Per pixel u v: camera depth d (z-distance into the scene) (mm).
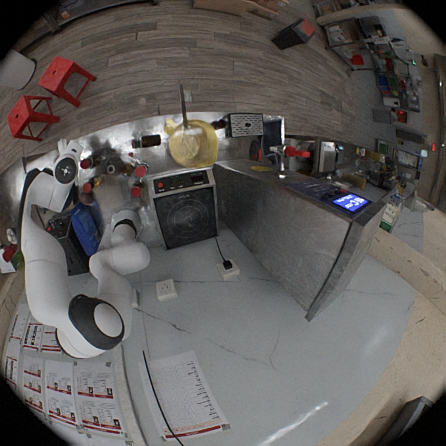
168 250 873
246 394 258
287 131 1832
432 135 2044
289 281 448
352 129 2474
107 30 399
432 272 303
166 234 763
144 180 698
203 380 301
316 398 198
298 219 362
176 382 285
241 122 738
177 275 706
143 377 277
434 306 219
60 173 230
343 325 401
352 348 308
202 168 790
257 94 1443
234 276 695
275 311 520
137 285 636
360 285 535
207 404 227
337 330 391
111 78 767
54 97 512
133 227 642
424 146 3866
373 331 326
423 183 3313
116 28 436
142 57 788
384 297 431
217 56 1060
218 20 783
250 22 879
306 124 1908
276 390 257
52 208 254
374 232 295
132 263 449
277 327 459
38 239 150
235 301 577
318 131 2065
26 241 124
